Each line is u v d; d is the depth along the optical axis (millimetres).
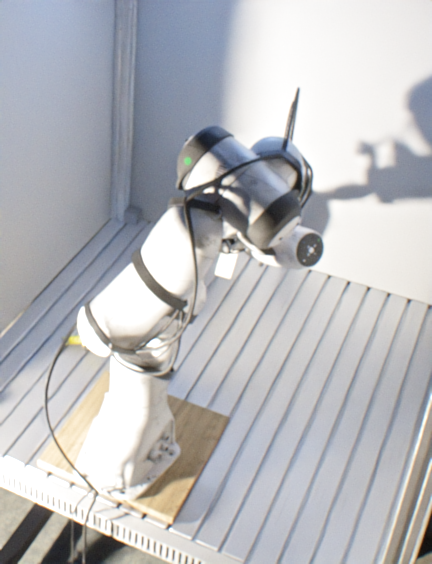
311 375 1969
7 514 2732
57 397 1910
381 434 1818
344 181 2147
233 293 2219
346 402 1914
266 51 2097
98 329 1533
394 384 1943
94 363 2002
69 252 2315
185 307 1605
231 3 2086
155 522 1635
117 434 1679
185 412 1852
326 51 2025
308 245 1740
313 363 2002
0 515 2728
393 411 1890
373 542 1594
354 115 2060
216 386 1940
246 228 1383
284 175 1448
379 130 2046
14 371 1978
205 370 2001
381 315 2164
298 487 1703
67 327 2107
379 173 2093
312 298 2202
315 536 1606
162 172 2397
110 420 1698
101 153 2340
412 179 2059
